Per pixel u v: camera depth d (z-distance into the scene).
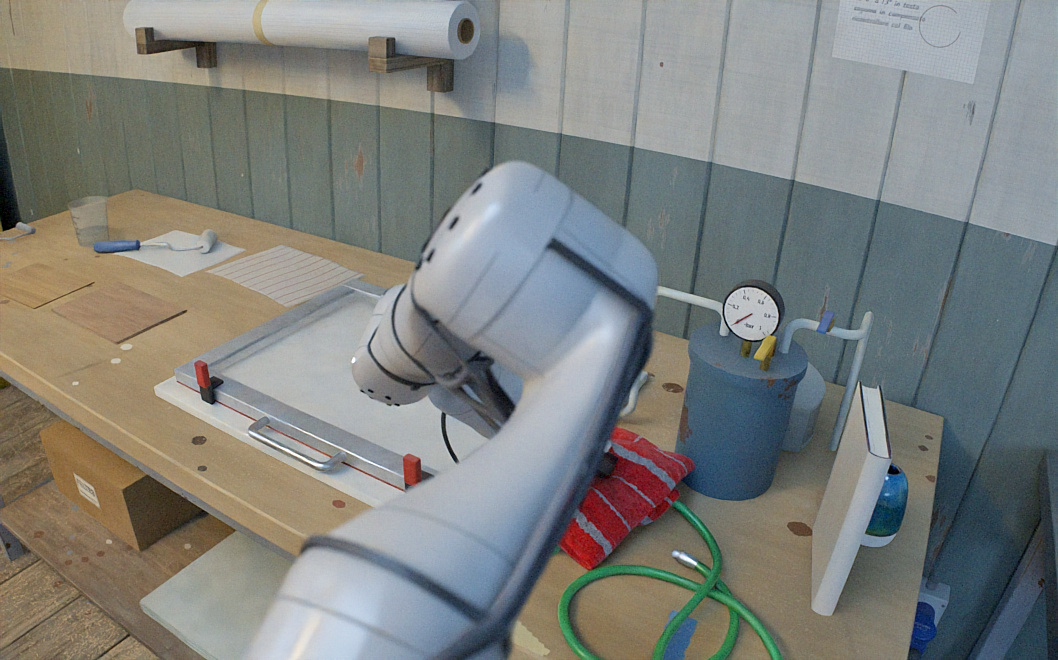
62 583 1.852
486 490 0.296
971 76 0.959
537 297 0.344
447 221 0.366
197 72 1.758
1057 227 0.972
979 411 1.135
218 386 1.070
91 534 1.786
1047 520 0.954
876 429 0.731
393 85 1.479
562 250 0.340
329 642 0.245
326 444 0.971
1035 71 0.911
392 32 1.233
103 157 2.118
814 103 1.094
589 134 1.311
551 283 0.343
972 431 1.153
